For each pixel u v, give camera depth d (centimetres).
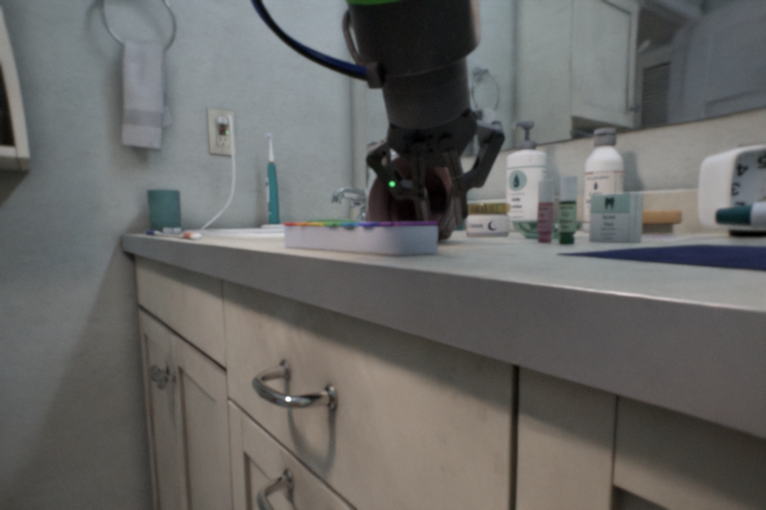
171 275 83.8
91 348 110.5
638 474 19.1
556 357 19.1
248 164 129.2
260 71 129.1
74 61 104.2
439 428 28.9
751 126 66.3
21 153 80.3
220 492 72.0
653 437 18.6
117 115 109.8
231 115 125.0
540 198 49.7
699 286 18.0
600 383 17.7
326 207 144.6
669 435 18.1
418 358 30.0
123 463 116.6
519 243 49.4
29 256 102.2
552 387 22.2
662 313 15.7
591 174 75.2
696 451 17.4
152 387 112.0
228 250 51.0
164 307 90.5
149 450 118.2
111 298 112.2
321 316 40.1
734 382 14.2
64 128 104.0
